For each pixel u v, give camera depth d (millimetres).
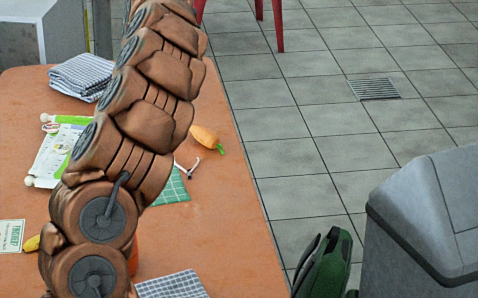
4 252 1961
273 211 3447
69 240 1039
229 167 2276
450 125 4045
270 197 3531
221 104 2573
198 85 1146
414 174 2121
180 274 1778
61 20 3052
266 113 4135
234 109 4167
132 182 1068
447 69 4561
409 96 4293
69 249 1037
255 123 4052
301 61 4628
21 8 2934
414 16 5184
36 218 2076
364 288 2469
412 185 2139
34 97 2610
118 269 1058
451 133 3981
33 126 2458
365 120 4081
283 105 4204
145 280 1883
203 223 2064
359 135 3961
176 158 2313
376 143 3900
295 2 5356
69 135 2371
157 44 1128
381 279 2370
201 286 1770
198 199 2150
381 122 4065
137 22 1190
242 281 1881
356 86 4379
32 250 1961
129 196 1057
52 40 2982
